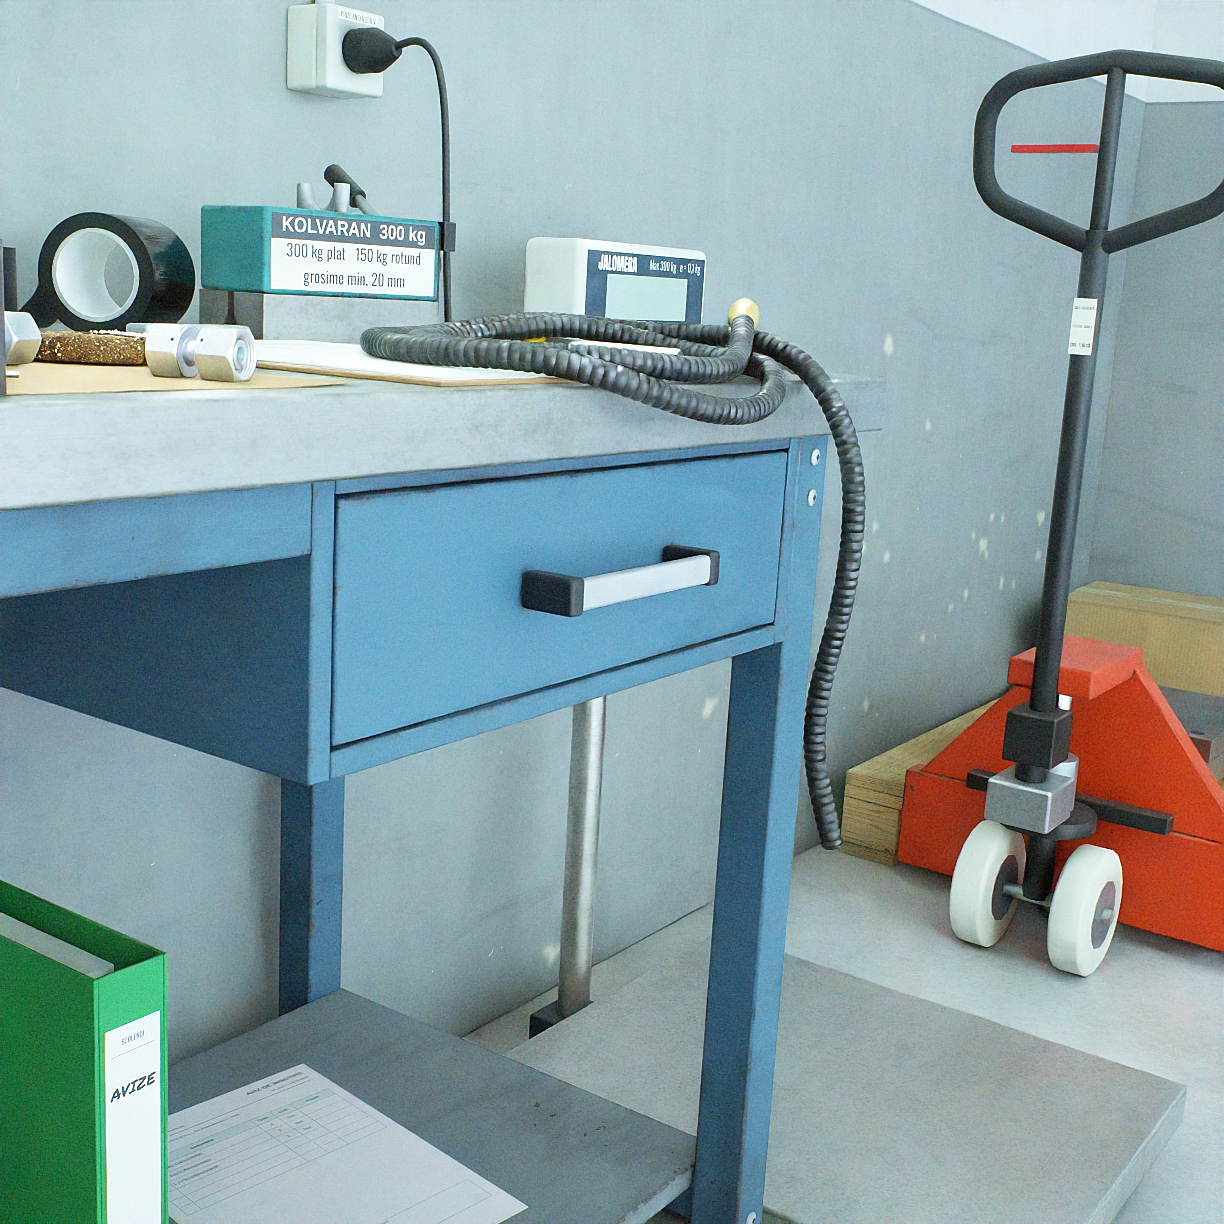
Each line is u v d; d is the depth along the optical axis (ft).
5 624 2.926
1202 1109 5.934
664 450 3.026
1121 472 11.435
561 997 5.954
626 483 3.094
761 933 3.931
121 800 4.550
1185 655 9.846
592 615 3.074
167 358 2.352
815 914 7.600
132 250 3.396
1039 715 6.725
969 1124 5.114
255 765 2.565
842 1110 5.155
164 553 2.180
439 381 2.518
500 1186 4.017
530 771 6.211
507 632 2.857
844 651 8.416
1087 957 6.939
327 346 3.384
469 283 5.423
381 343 2.956
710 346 3.469
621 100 5.964
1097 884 6.873
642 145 6.124
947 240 8.620
